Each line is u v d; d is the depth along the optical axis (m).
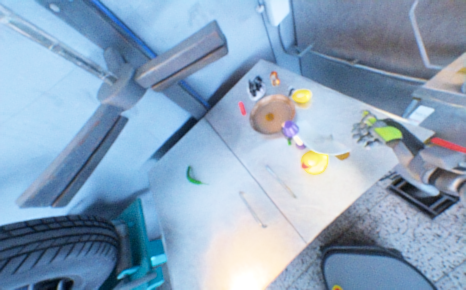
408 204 0.972
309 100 0.647
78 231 0.619
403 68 0.735
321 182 0.508
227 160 0.699
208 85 0.918
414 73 0.722
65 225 0.609
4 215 0.789
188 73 0.266
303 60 1.176
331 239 1.039
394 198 1.001
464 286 0.828
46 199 0.242
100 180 0.907
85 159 0.262
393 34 0.670
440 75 0.560
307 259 1.050
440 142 0.836
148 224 1.399
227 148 0.727
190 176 0.753
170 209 0.723
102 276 0.736
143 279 0.699
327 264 0.819
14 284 0.519
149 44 0.666
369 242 0.970
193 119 0.999
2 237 0.531
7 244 0.524
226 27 0.792
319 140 0.564
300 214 0.497
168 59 0.248
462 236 0.874
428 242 0.898
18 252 0.522
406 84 0.777
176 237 0.652
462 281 0.833
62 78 0.604
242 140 0.709
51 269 0.557
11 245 0.525
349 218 1.043
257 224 0.539
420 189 0.904
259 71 0.846
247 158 0.660
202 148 0.795
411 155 0.284
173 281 0.587
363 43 0.771
